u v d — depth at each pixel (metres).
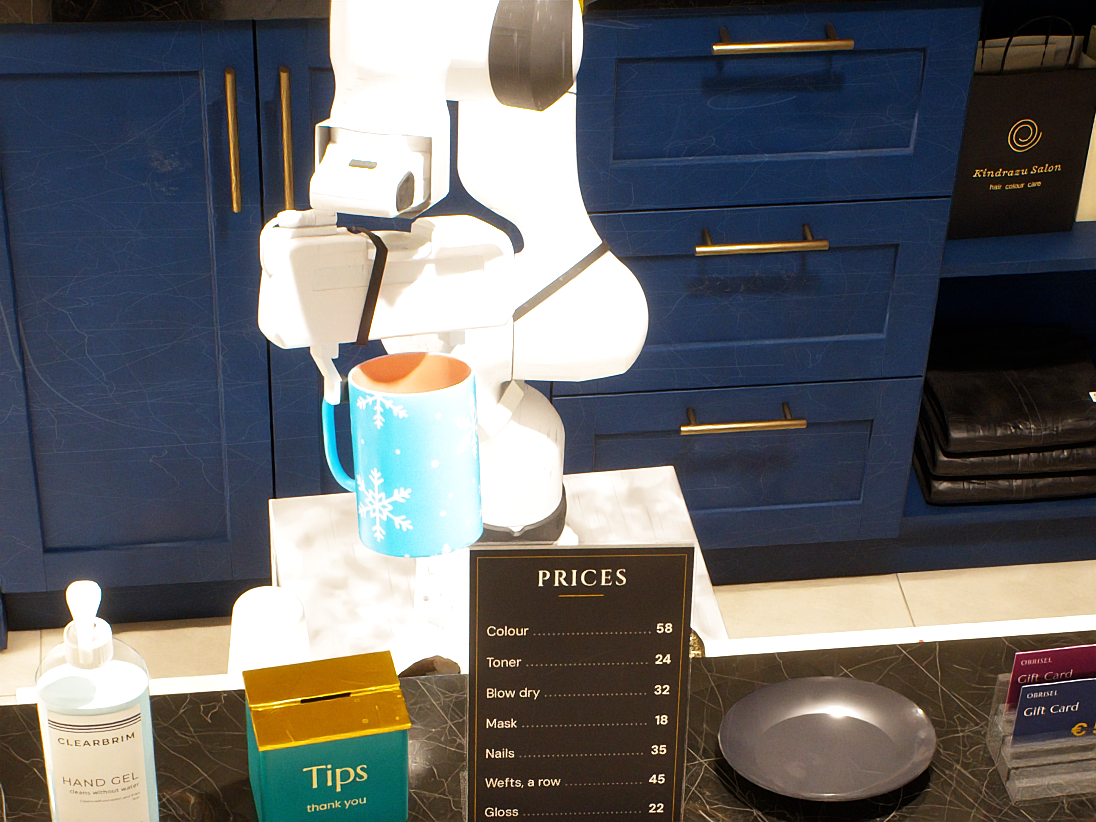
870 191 3.233
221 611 3.553
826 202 3.237
